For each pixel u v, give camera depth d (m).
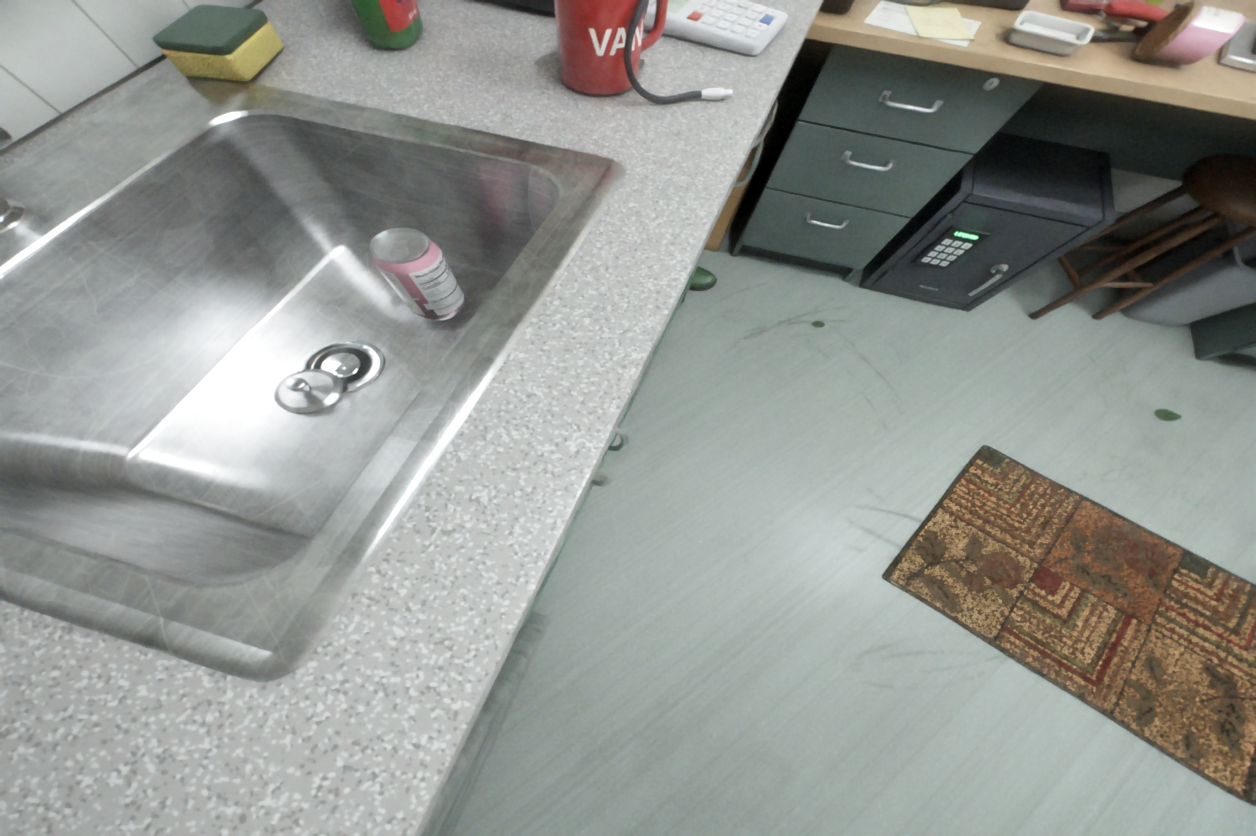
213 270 0.427
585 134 0.397
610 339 0.302
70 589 0.221
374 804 0.192
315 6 0.473
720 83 0.440
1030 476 1.205
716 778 0.898
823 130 1.018
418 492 0.251
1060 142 1.347
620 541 1.094
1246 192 1.013
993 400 1.312
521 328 0.300
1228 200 0.998
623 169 0.373
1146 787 0.919
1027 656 1.015
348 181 0.453
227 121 0.388
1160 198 1.141
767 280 1.481
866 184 1.118
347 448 0.433
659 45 0.466
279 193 0.455
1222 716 0.978
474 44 0.453
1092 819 0.893
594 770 0.896
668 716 0.941
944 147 0.983
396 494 0.247
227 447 0.429
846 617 1.039
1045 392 1.331
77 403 0.371
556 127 0.400
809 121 1.008
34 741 0.197
